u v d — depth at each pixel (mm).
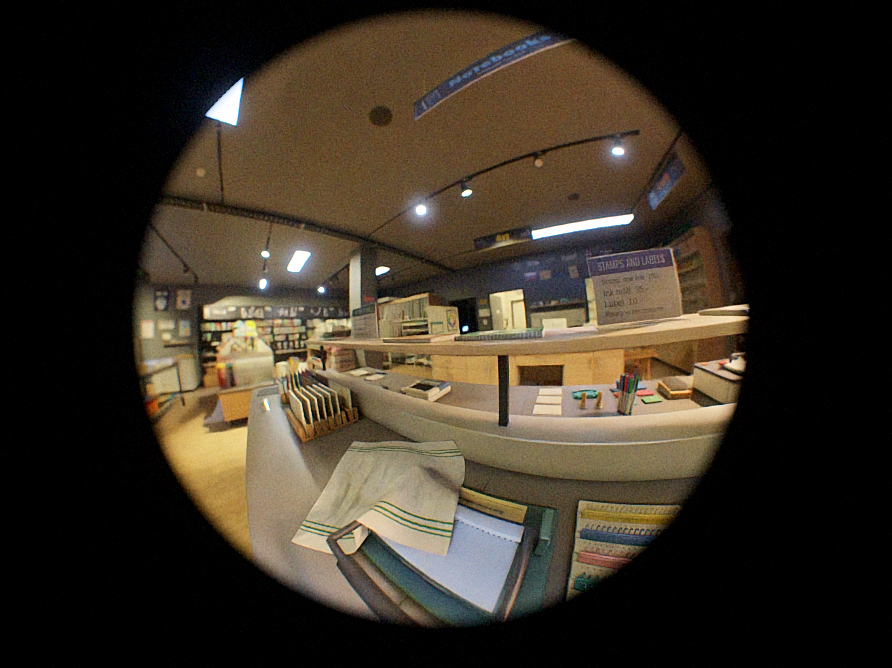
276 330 4227
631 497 130
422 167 1503
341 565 75
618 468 188
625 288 252
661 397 352
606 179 1305
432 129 1031
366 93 610
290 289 4917
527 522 175
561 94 551
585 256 3407
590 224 2466
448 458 427
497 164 1465
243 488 551
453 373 2566
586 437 263
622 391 409
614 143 733
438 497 228
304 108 557
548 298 4049
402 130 1008
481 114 874
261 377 1831
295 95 435
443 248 3848
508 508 218
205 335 2353
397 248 3588
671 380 350
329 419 554
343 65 368
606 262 275
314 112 621
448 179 1728
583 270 3471
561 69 367
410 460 411
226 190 836
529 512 196
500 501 241
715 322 83
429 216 2526
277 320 4328
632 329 207
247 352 1802
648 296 217
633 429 214
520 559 89
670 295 183
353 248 3227
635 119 459
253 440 363
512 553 111
